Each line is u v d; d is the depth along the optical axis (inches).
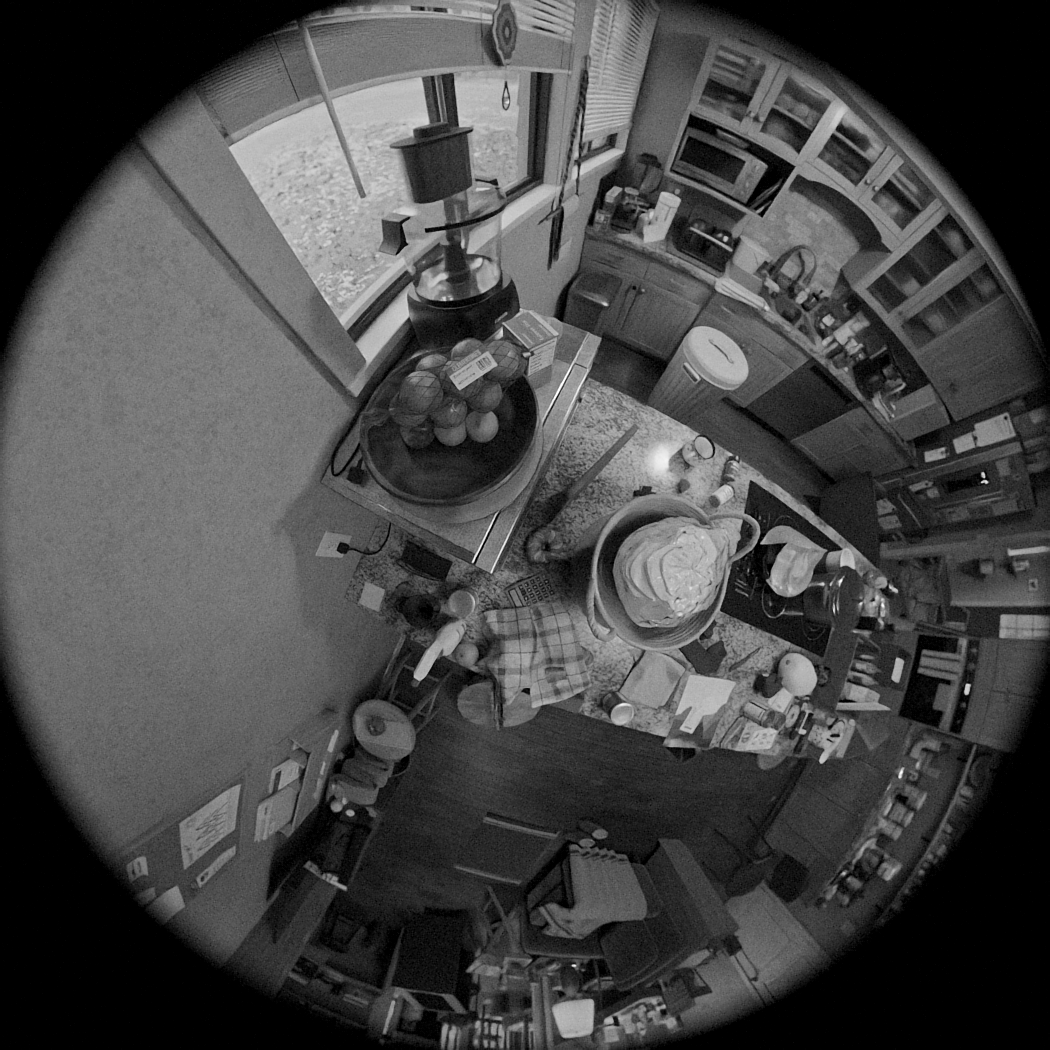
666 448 34.25
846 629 23.21
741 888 29.94
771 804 51.63
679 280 48.29
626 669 29.19
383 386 16.20
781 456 75.21
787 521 32.87
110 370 3.34
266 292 8.15
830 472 69.27
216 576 12.07
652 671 28.21
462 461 18.32
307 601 23.02
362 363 17.52
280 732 21.87
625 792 55.50
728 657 29.44
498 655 25.50
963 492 25.87
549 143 18.72
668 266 46.32
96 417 3.39
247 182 3.76
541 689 26.97
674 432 34.75
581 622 30.13
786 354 48.24
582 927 26.97
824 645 29.35
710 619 21.74
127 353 3.76
